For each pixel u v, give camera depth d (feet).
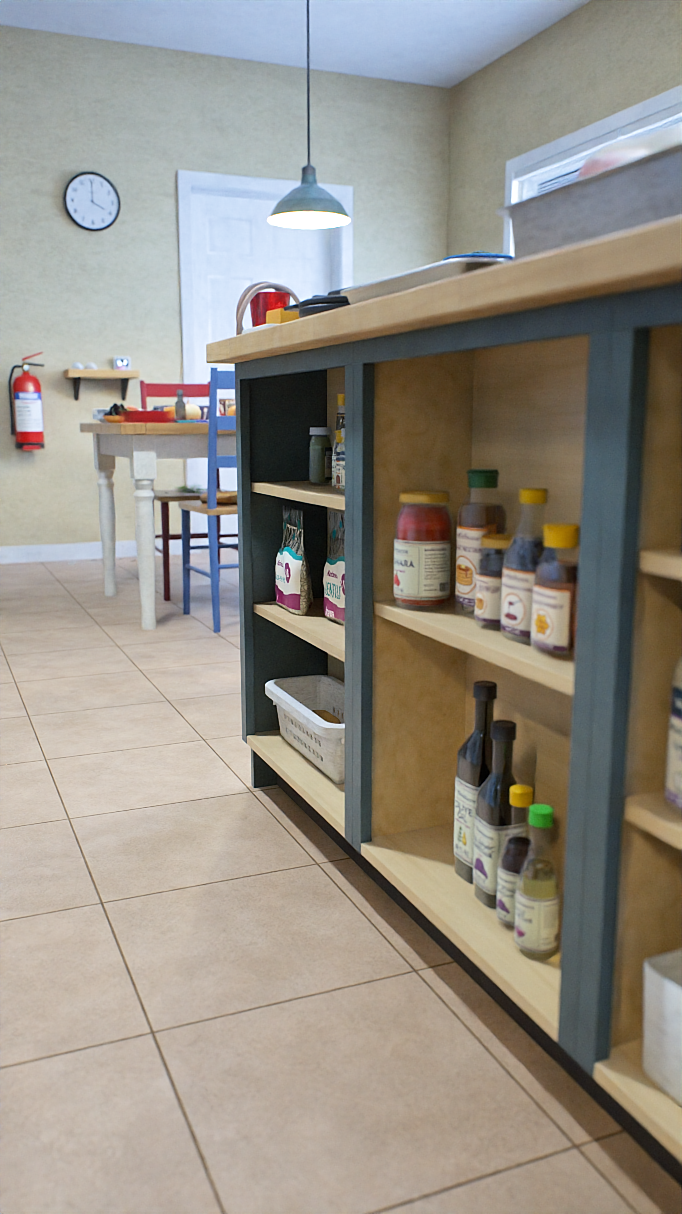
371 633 4.850
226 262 18.950
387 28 16.655
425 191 19.811
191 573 16.693
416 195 19.753
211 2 15.610
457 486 4.943
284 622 6.090
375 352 4.453
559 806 4.464
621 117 15.025
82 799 6.705
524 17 16.211
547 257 2.946
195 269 18.750
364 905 5.229
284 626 6.096
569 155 16.261
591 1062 3.321
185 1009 4.306
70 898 5.312
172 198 17.979
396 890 5.232
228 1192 3.283
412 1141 3.514
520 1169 3.382
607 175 2.894
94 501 18.385
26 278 17.277
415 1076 3.863
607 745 3.116
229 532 19.906
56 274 17.452
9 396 17.172
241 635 6.692
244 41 17.213
